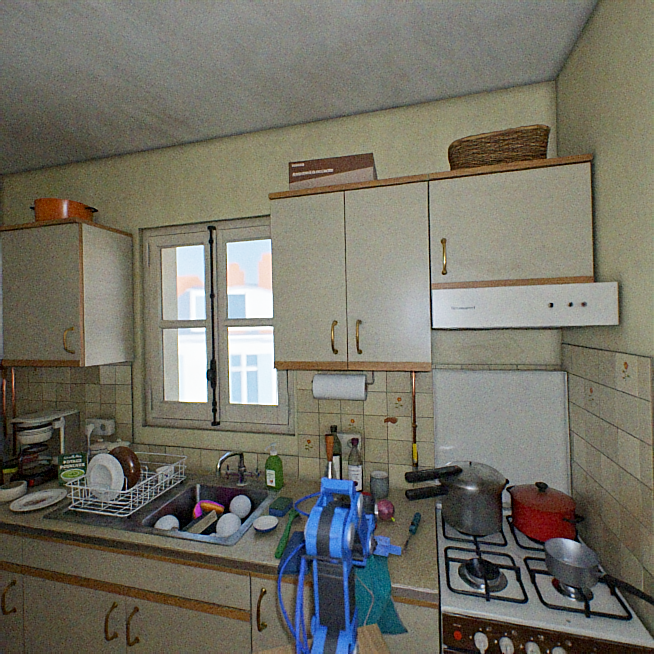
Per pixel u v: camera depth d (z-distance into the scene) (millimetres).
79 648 1358
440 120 1580
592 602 997
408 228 1299
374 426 1644
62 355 1712
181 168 1918
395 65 1361
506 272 1216
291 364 1411
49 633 1396
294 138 1754
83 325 1705
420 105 1602
